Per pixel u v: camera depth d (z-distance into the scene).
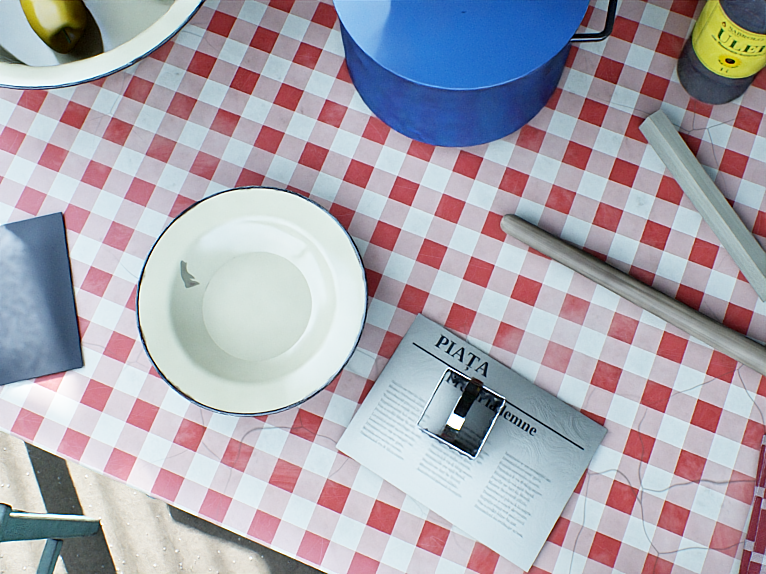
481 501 0.923
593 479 0.930
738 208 0.993
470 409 0.945
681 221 0.991
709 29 0.917
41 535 1.419
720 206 0.974
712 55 0.937
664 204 0.996
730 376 0.951
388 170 1.013
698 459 0.932
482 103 0.908
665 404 0.946
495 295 0.977
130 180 1.017
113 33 1.055
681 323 0.946
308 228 0.963
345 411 0.952
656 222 0.992
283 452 0.943
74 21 1.006
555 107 1.026
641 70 1.034
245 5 1.064
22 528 1.345
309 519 0.927
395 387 0.952
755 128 1.015
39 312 0.979
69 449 0.949
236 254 0.986
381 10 0.874
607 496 0.926
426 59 0.867
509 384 0.950
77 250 0.999
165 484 0.938
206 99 1.038
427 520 0.924
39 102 1.041
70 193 1.015
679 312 0.945
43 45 1.053
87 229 1.004
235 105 1.035
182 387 0.923
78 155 1.025
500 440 0.937
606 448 0.937
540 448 0.934
